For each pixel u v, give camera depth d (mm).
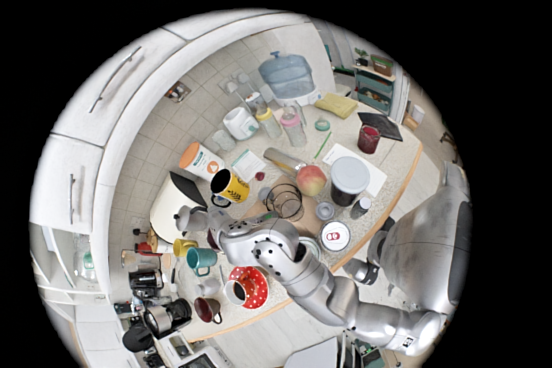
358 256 880
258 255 137
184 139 457
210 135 512
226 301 439
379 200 234
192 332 532
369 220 248
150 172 468
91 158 110
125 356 501
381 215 229
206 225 448
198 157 427
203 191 598
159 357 858
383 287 684
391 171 209
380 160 228
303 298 129
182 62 85
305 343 939
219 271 475
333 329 843
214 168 505
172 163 511
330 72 404
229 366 1235
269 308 354
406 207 633
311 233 324
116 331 682
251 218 239
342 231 173
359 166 180
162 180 540
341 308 118
